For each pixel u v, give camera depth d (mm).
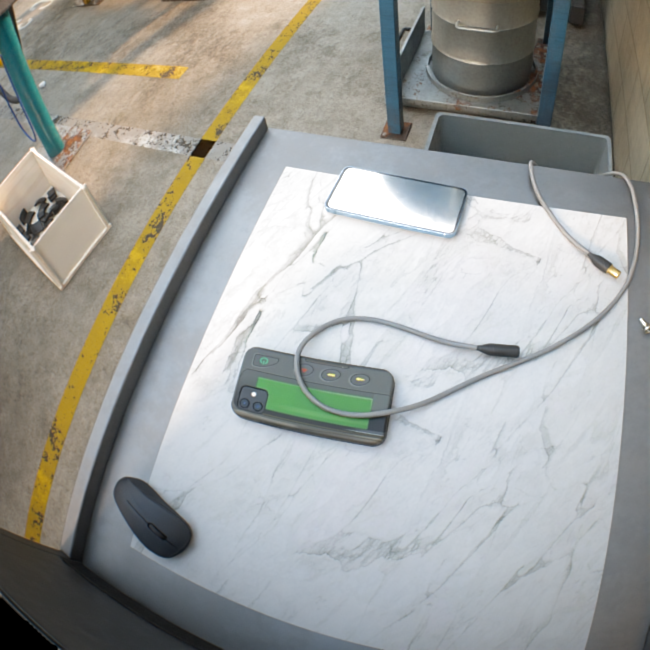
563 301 539
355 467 406
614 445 420
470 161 688
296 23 2601
